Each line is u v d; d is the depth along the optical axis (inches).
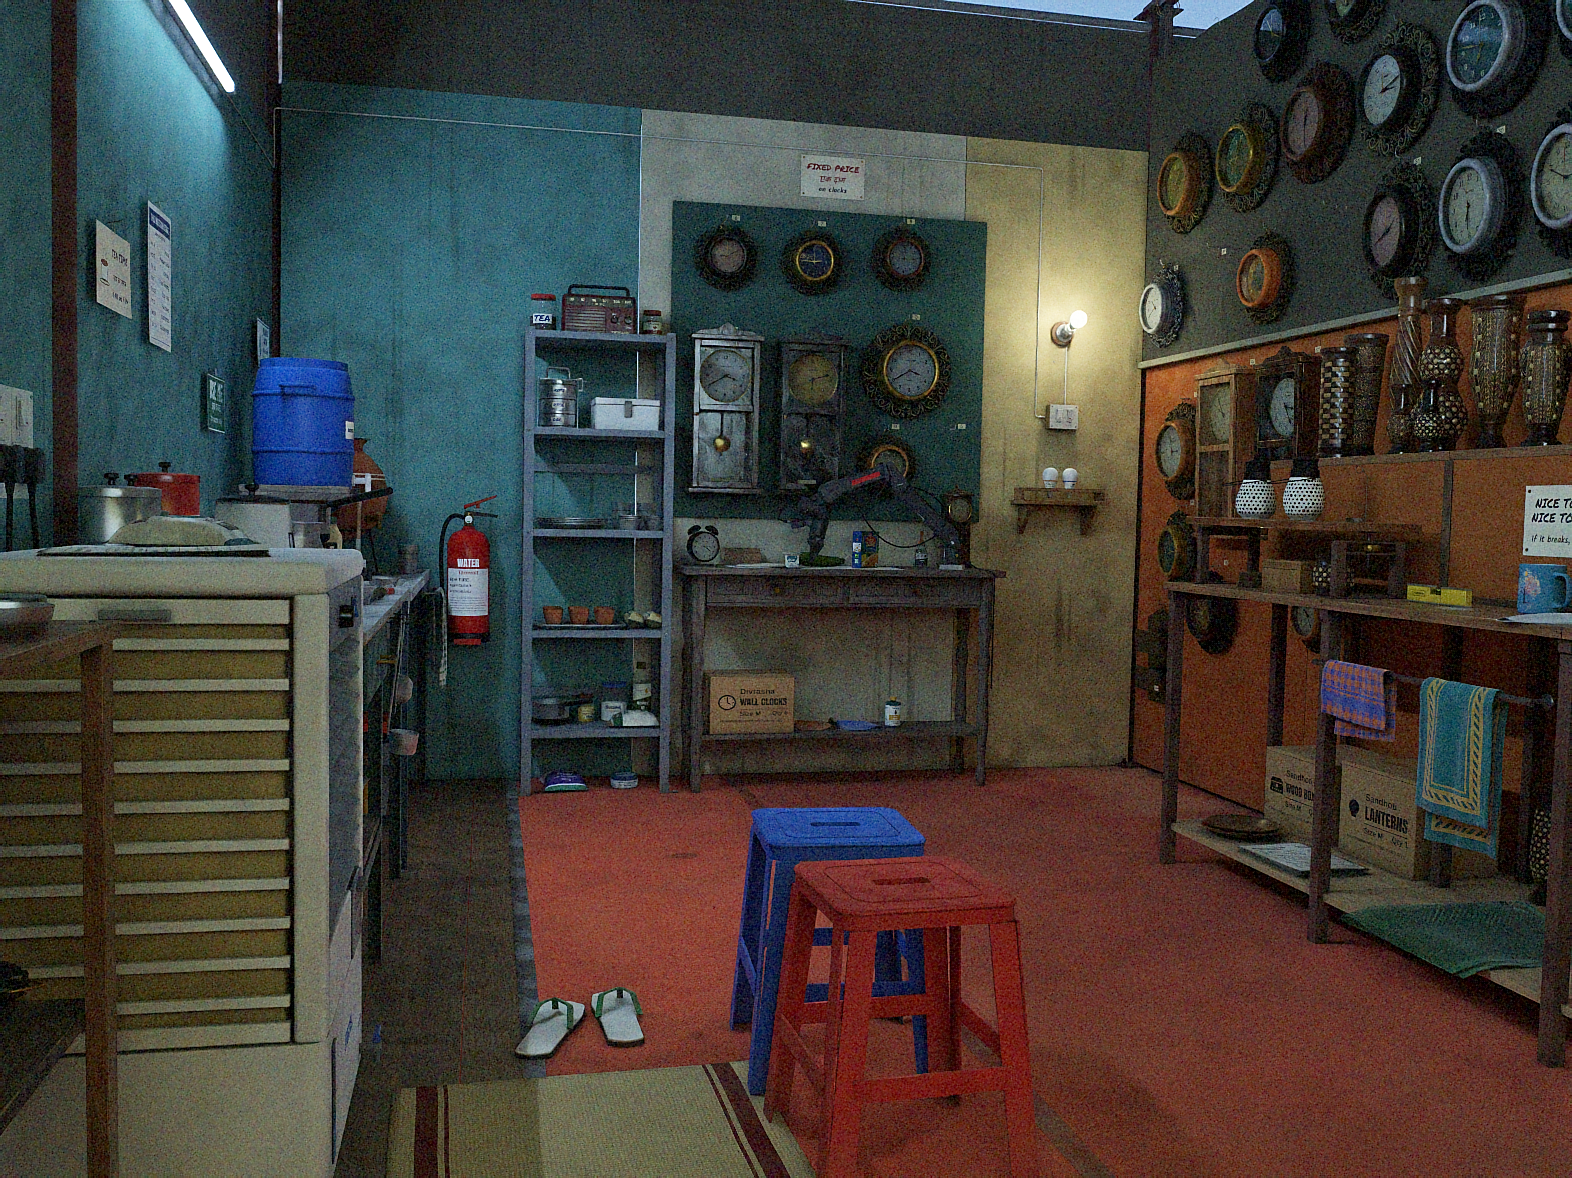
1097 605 209.39
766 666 198.76
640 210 191.17
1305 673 167.18
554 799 178.73
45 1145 64.92
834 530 199.74
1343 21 154.88
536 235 188.11
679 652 195.89
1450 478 124.14
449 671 189.11
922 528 202.61
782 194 195.12
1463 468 122.70
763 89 194.64
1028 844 159.57
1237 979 113.77
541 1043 95.73
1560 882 95.28
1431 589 120.07
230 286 151.90
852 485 188.83
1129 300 207.54
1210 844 143.10
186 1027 66.07
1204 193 188.40
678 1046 97.17
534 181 187.62
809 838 91.13
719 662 197.23
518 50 187.10
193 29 126.08
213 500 143.80
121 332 107.01
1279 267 169.58
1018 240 203.15
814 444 196.42
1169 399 201.35
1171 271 196.86
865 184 197.64
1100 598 209.43
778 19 194.48
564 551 191.52
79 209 95.58
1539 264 129.18
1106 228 206.04
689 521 195.07
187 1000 66.01
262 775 66.52
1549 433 116.41
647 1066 93.54
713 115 192.34
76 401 92.41
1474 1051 98.90
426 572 175.54
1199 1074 94.01
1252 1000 108.81
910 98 199.28
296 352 182.30
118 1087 65.48
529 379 177.17
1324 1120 87.03
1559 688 95.58
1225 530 148.64
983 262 201.65
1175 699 150.55
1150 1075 93.70
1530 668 127.87
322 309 182.68
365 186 182.91
